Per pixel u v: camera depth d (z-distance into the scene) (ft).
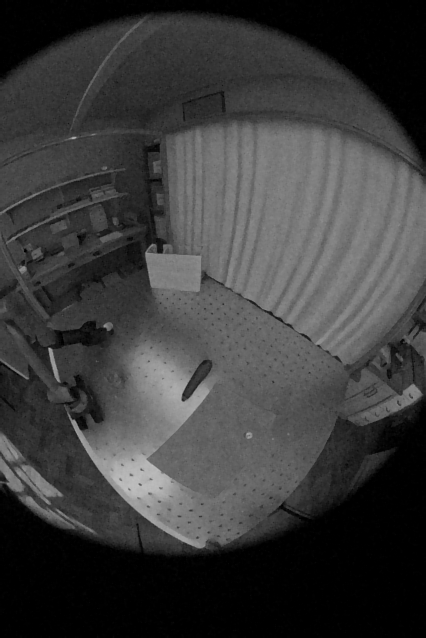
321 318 1.803
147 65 0.982
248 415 1.362
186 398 1.564
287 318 2.337
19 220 3.539
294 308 2.157
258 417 1.313
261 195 1.822
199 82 1.847
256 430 1.181
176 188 2.968
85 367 1.916
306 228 1.559
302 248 1.724
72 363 1.936
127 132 1.848
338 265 1.334
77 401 1.301
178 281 3.082
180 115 3.293
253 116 1.093
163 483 0.728
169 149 2.521
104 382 1.770
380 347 0.810
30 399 2.836
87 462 1.799
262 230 2.076
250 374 1.813
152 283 3.237
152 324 2.585
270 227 1.958
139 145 5.258
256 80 1.163
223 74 1.315
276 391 1.543
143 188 6.699
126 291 3.250
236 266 2.830
